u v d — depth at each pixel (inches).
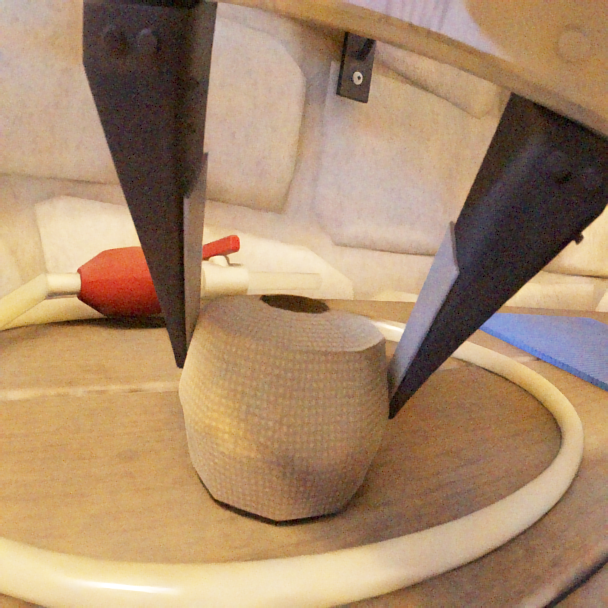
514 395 10.41
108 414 6.47
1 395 6.18
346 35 13.68
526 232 3.85
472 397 9.84
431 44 3.04
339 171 15.46
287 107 13.83
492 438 8.15
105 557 4.03
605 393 11.79
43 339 8.36
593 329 19.33
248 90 13.00
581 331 18.25
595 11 2.40
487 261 4.13
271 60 13.11
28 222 10.70
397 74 15.93
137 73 3.04
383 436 7.55
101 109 3.26
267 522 5.12
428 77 16.36
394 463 6.83
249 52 12.67
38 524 4.10
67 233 11.11
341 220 16.01
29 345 7.95
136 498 4.96
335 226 16.01
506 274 4.21
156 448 5.98
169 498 5.12
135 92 3.16
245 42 12.51
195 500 5.20
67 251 11.24
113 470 5.31
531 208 3.67
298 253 15.41
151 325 10.33
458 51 3.06
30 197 10.56
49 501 4.47
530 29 2.57
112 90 3.13
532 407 9.90
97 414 6.39
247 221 14.41
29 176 10.39
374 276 17.72
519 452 7.80
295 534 5.03
